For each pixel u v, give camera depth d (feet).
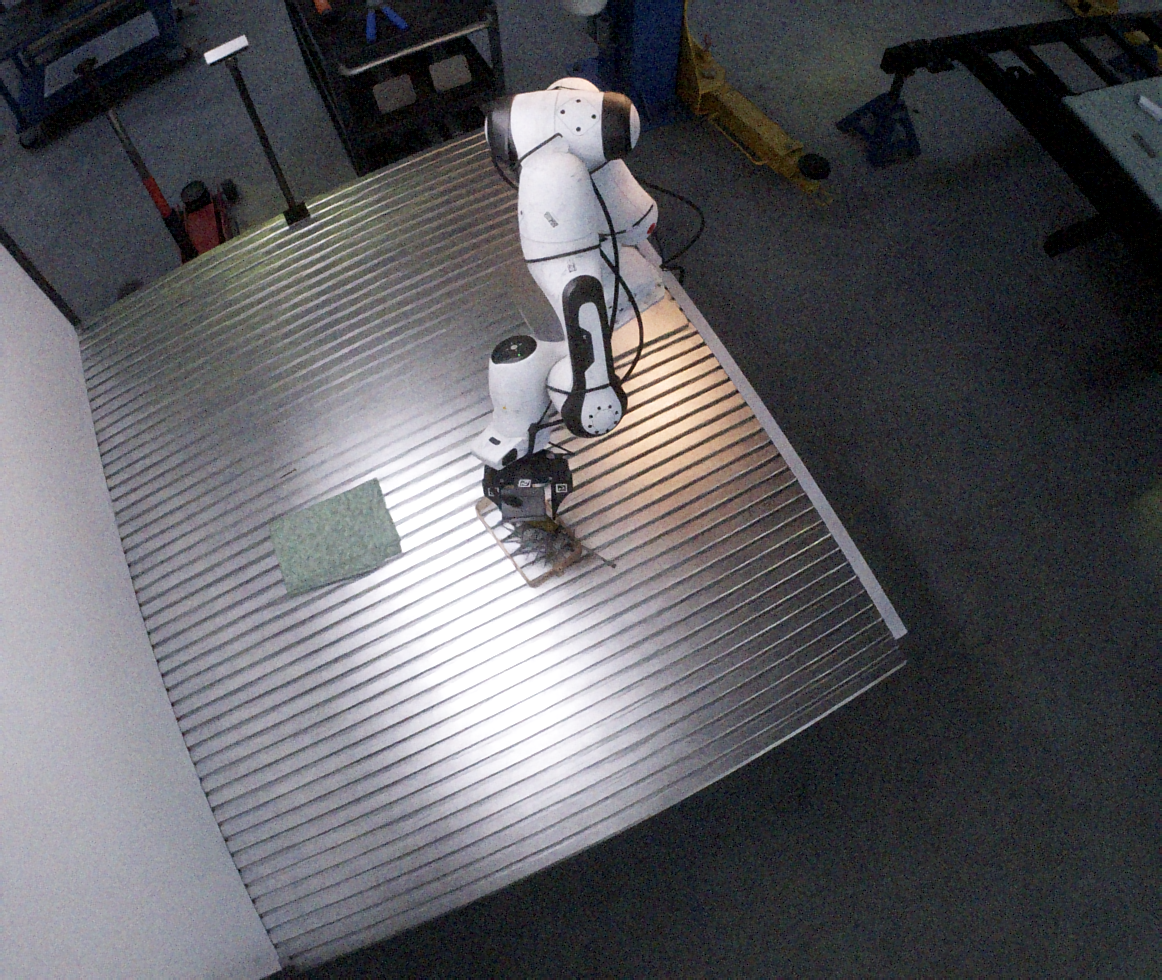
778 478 5.224
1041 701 6.960
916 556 7.550
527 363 3.982
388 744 4.668
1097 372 8.276
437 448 5.355
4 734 2.760
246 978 3.625
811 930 6.315
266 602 4.998
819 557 5.025
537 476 4.519
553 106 3.442
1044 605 7.310
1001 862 6.412
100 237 9.371
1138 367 8.302
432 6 6.734
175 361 5.683
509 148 3.530
